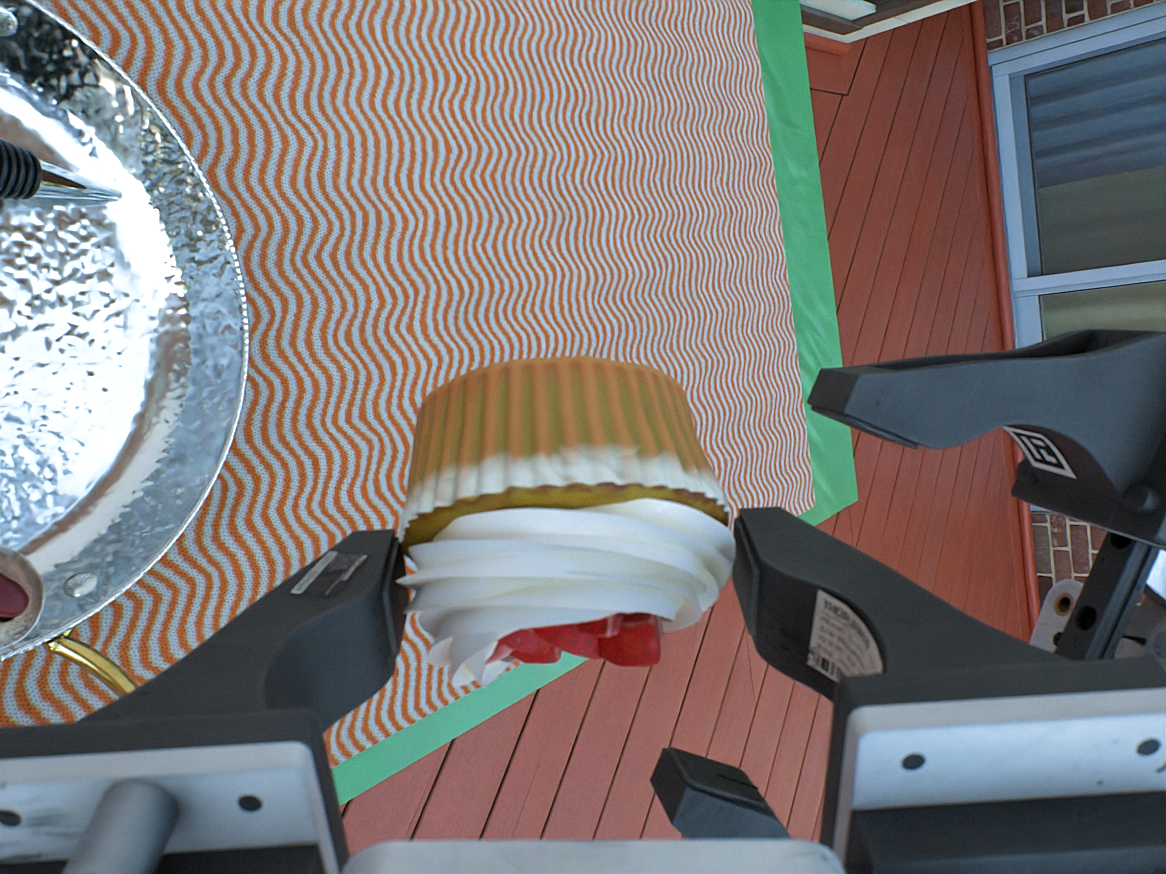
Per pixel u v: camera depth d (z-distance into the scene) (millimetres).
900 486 2890
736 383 785
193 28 436
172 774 109
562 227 626
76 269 391
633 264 683
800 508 861
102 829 103
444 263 547
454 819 1504
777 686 2286
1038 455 209
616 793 1812
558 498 154
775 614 166
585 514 151
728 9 795
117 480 399
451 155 554
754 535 173
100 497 394
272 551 457
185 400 414
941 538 3133
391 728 507
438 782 1482
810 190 899
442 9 551
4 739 116
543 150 614
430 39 544
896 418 184
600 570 152
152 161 397
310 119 482
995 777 115
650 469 159
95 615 395
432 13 545
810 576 159
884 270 2855
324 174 487
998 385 185
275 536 459
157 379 413
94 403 395
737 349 788
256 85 459
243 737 114
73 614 357
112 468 399
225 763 110
